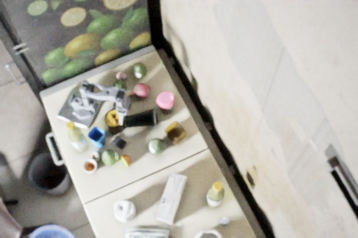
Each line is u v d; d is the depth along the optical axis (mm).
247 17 1221
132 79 2162
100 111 2095
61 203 2788
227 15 1355
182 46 2047
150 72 2177
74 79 2167
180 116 2078
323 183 1190
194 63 1974
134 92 2080
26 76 2015
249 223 1929
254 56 1297
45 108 2322
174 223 1873
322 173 1171
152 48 2232
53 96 2132
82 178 1960
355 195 1013
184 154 2001
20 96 3112
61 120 2078
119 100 1822
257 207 1966
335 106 970
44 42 1872
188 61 2059
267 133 1466
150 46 2237
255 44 1251
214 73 1753
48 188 2823
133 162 1989
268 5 1075
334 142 1035
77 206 2780
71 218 2748
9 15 1636
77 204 2785
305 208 1401
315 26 911
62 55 2008
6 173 2873
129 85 2149
